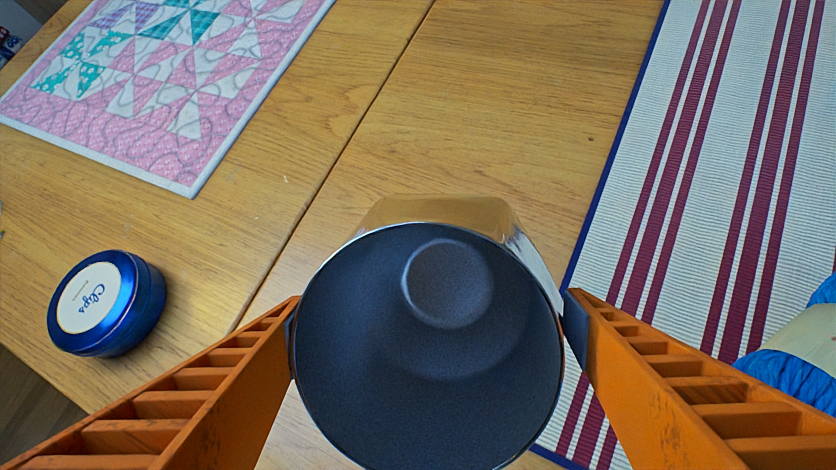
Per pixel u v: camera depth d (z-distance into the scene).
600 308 0.123
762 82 0.428
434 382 0.178
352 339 0.166
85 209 0.579
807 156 0.386
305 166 0.522
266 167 0.536
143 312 0.450
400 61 0.563
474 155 0.473
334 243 0.465
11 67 0.796
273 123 0.567
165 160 0.577
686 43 0.469
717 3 0.483
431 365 0.186
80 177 0.610
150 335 0.467
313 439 0.381
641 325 0.111
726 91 0.433
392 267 0.195
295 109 0.569
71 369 0.472
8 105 0.732
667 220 0.390
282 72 0.604
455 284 0.200
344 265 0.146
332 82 0.575
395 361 0.183
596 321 0.115
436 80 0.534
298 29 0.635
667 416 0.080
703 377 0.087
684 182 0.402
